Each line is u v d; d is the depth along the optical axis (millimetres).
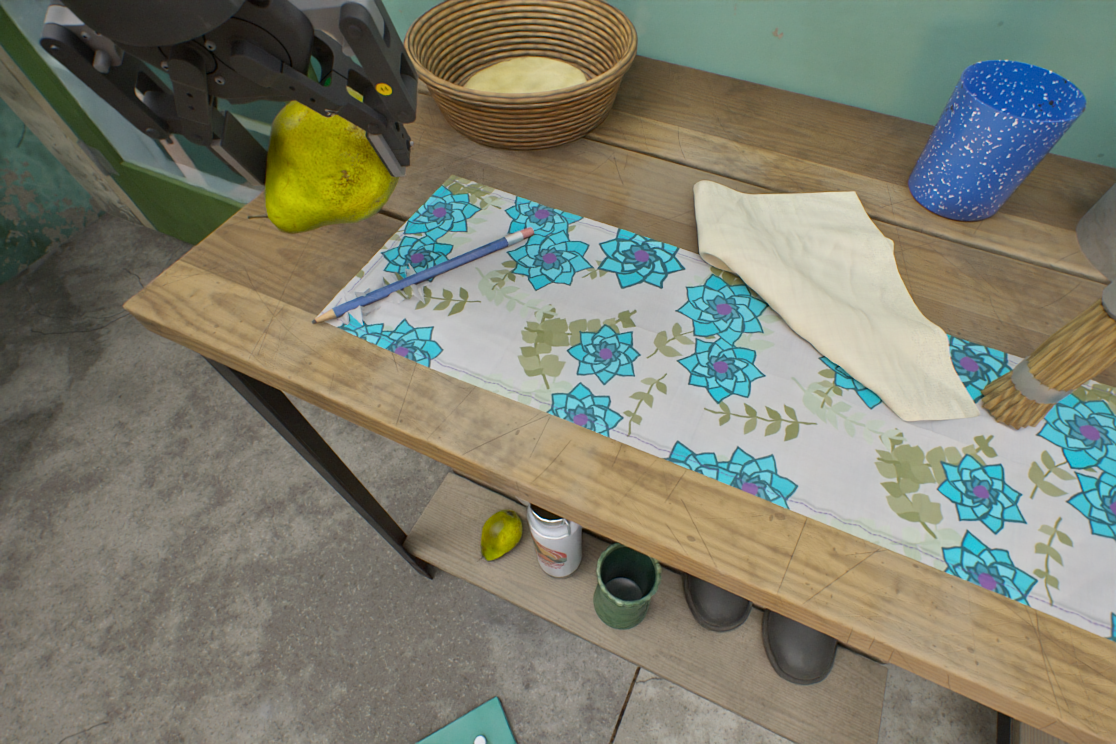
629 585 879
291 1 219
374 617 1002
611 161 484
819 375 359
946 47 480
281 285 399
